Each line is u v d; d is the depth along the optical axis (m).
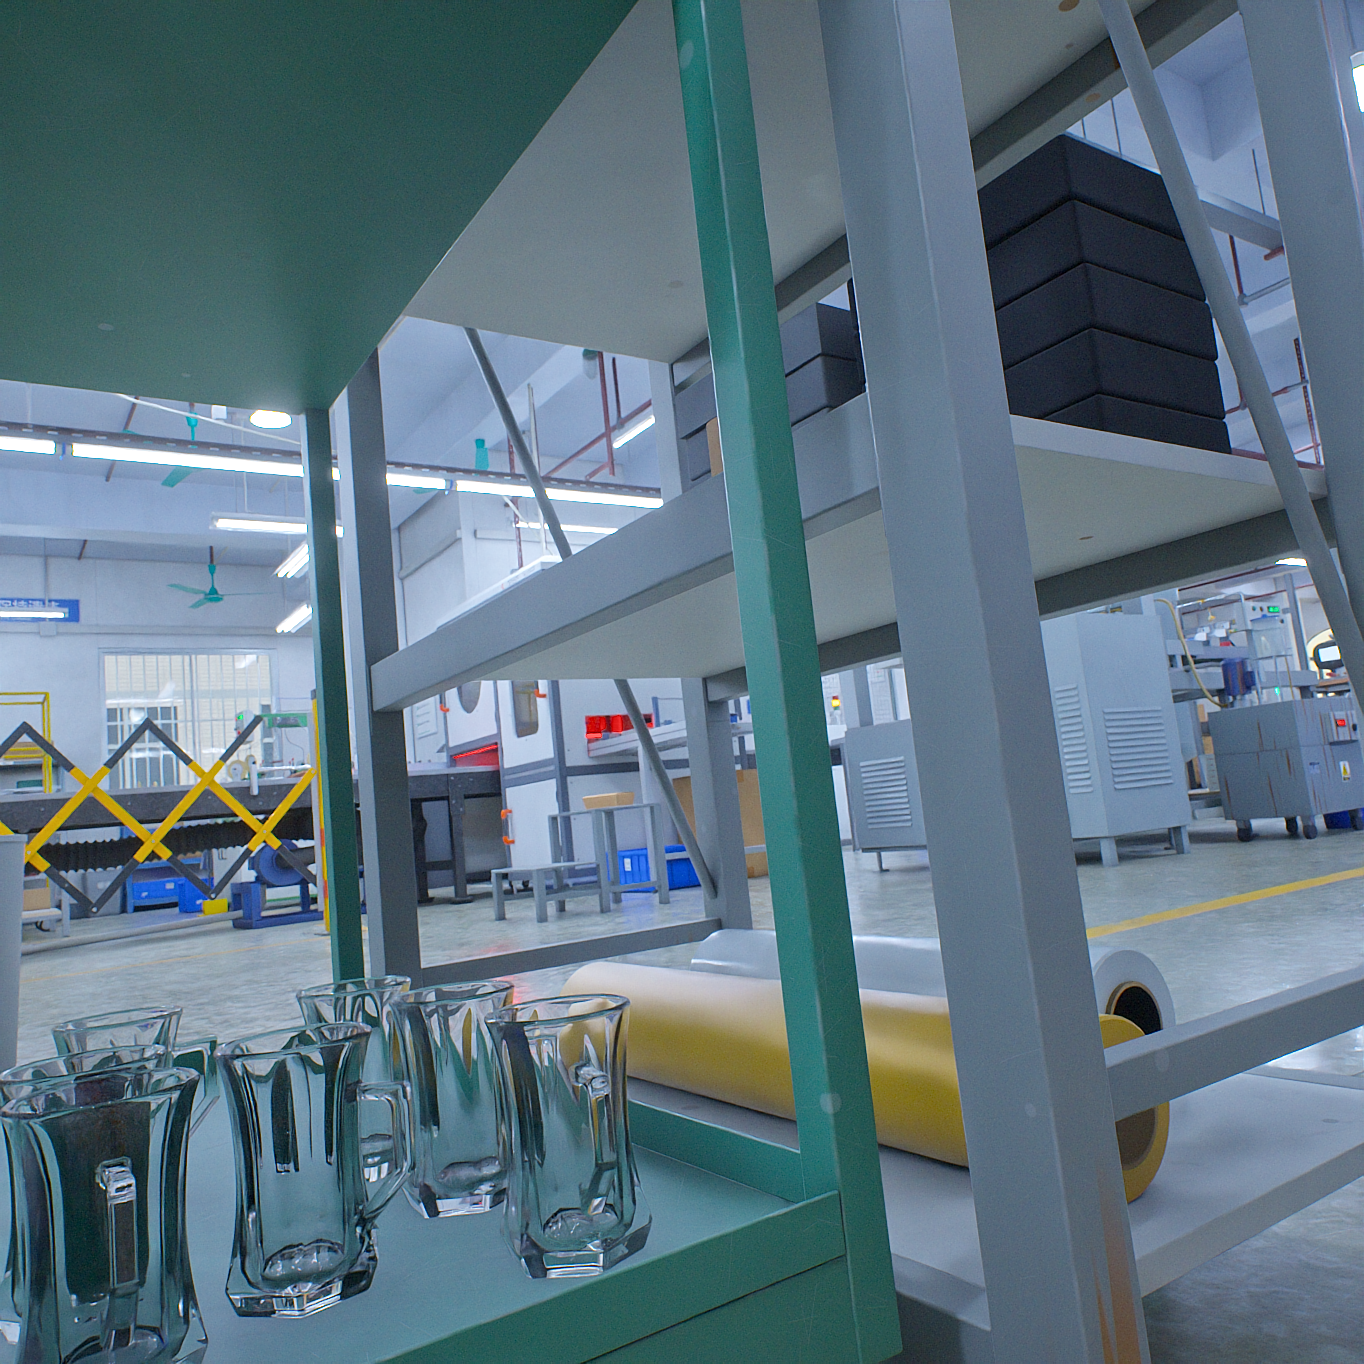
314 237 0.805
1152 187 0.765
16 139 0.668
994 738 0.458
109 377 0.995
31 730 4.508
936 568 0.484
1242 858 4.047
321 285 0.873
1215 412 0.766
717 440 1.032
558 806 5.937
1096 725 4.320
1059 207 0.718
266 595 12.304
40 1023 2.831
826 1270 0.438
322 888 5.032
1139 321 0.727
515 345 7.251
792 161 1.033
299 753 12.217
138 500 9.269
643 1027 0.925
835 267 1.188
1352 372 0.748
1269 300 7.243
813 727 0.481
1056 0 0.857
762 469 0.489
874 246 0.514
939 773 0.484
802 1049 0.466
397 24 0.606
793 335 0.940
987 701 0.461
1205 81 5.399
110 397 7.664
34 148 0.678
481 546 9.218
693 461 1.073
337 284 0.874
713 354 0.513
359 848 6.339
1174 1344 0.674
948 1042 0.654
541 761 6.103
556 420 8.929
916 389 0.493
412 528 10.115
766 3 0.828
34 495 8.842
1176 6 0.857
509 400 7.423
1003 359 0.756
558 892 4.893
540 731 6.122
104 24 0.585
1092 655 4.381
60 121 0.656
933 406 0.484
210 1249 0.527
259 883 6.019
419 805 6.995
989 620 0.466
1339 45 0.775
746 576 0.494
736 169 0.511
